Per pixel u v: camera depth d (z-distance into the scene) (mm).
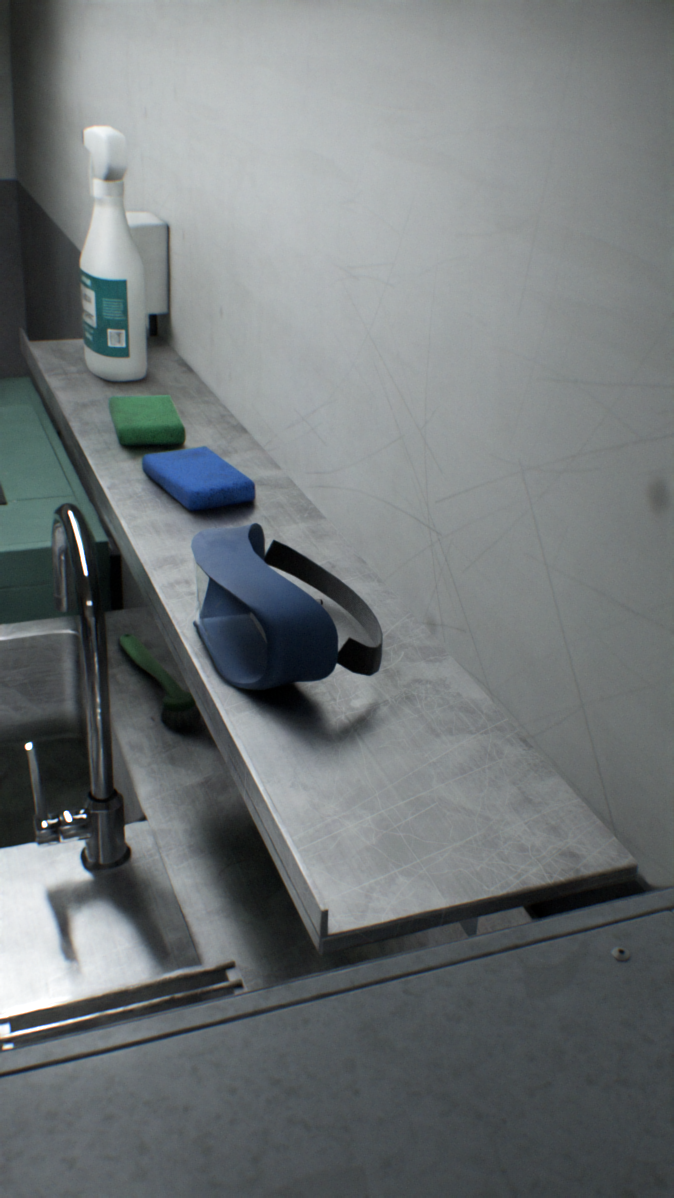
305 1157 400
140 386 1330
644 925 512
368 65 839
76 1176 387
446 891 595
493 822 648
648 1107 424
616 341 598
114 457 1124
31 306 2882
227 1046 441
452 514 802
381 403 895
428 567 851
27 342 1402
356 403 943
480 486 758
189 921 1147
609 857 626
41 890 1175
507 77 663
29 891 1173
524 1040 451
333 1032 450
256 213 1124
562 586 677
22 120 2641
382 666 794
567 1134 413
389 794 666
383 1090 427
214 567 749
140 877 1200
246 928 1142
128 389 1317
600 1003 470
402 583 900
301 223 1011
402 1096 425
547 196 641
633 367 587
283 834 601
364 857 616
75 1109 412
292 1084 427
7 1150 394
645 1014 465
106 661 1111
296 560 876
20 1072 426
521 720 746
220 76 1178
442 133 746
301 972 1094
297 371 1070
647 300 569
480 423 747
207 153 1257
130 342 1318
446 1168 398
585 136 600
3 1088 418
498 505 738
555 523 676
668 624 586
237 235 1191
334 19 886
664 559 583
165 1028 447
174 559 928
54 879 1191
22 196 2791
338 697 756
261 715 732
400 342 848
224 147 1195
